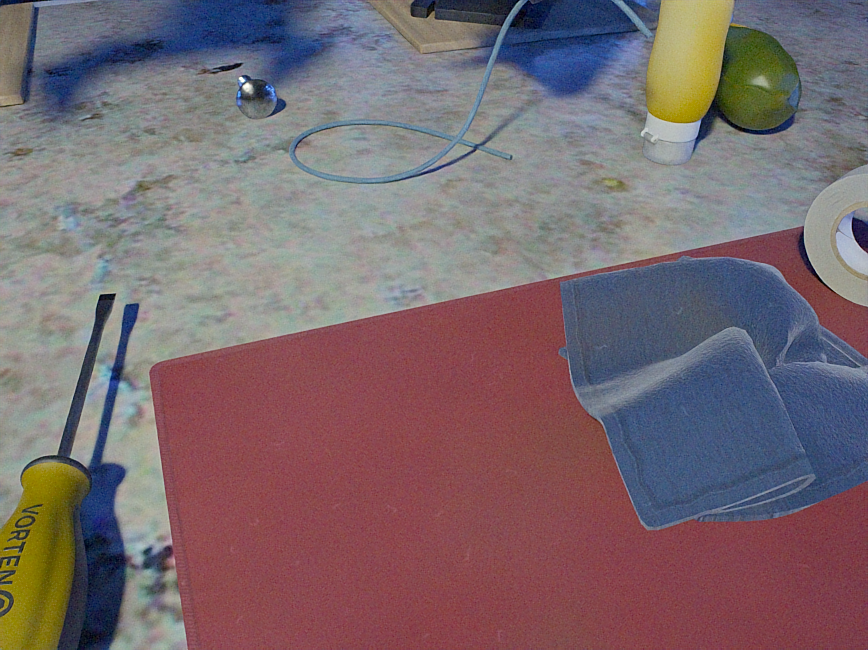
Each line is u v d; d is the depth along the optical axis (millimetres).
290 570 284
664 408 310
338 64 684
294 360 374
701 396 310
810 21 808
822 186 525
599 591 279
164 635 267
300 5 816
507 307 408
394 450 330
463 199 502
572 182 522
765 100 549
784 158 556
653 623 269
